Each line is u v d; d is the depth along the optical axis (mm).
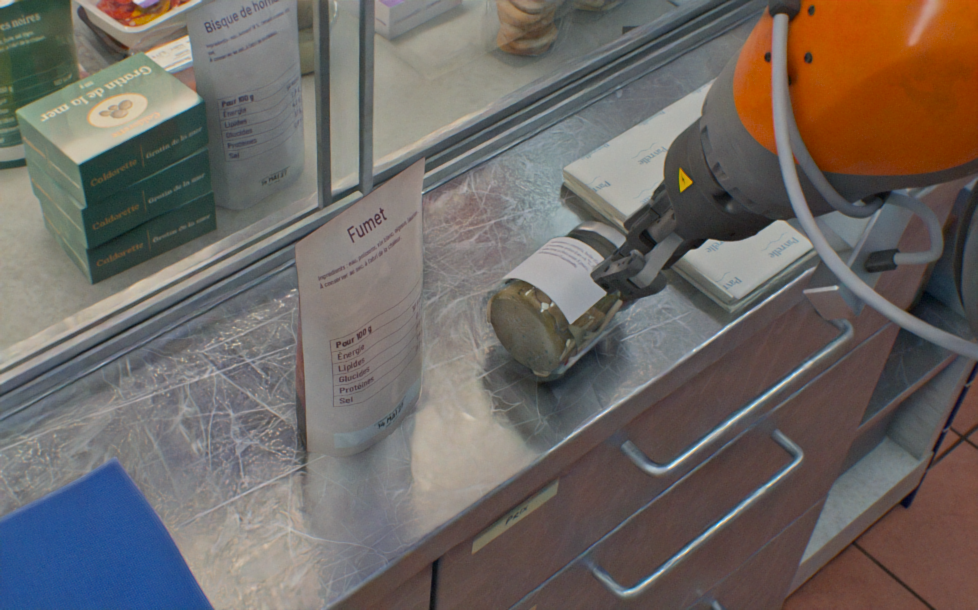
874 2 598
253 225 1096
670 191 803
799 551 1654
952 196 1250
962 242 561
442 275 1070
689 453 1061
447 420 971
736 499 1354
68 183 1078
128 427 952
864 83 609
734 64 720
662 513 1226
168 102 1101
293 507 914
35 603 854
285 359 1002
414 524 910
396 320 891
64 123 1076
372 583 884
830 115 637
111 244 1128
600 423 985
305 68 1344
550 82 1210
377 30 1406
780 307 1094
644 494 1164
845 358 1325
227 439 949
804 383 1282
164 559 879
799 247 1087
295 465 937
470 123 1165
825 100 633
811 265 1100
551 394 993
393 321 890
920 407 1943
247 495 918
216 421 959
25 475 920
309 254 815
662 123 1185
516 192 1141
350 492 924
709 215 787
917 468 1996
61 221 1125
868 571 2027
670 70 1268
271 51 1142
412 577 943
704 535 1220
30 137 1088
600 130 1203
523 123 1186
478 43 1407
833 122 639
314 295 833
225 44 1109
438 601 1001
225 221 1206
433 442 957
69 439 942
